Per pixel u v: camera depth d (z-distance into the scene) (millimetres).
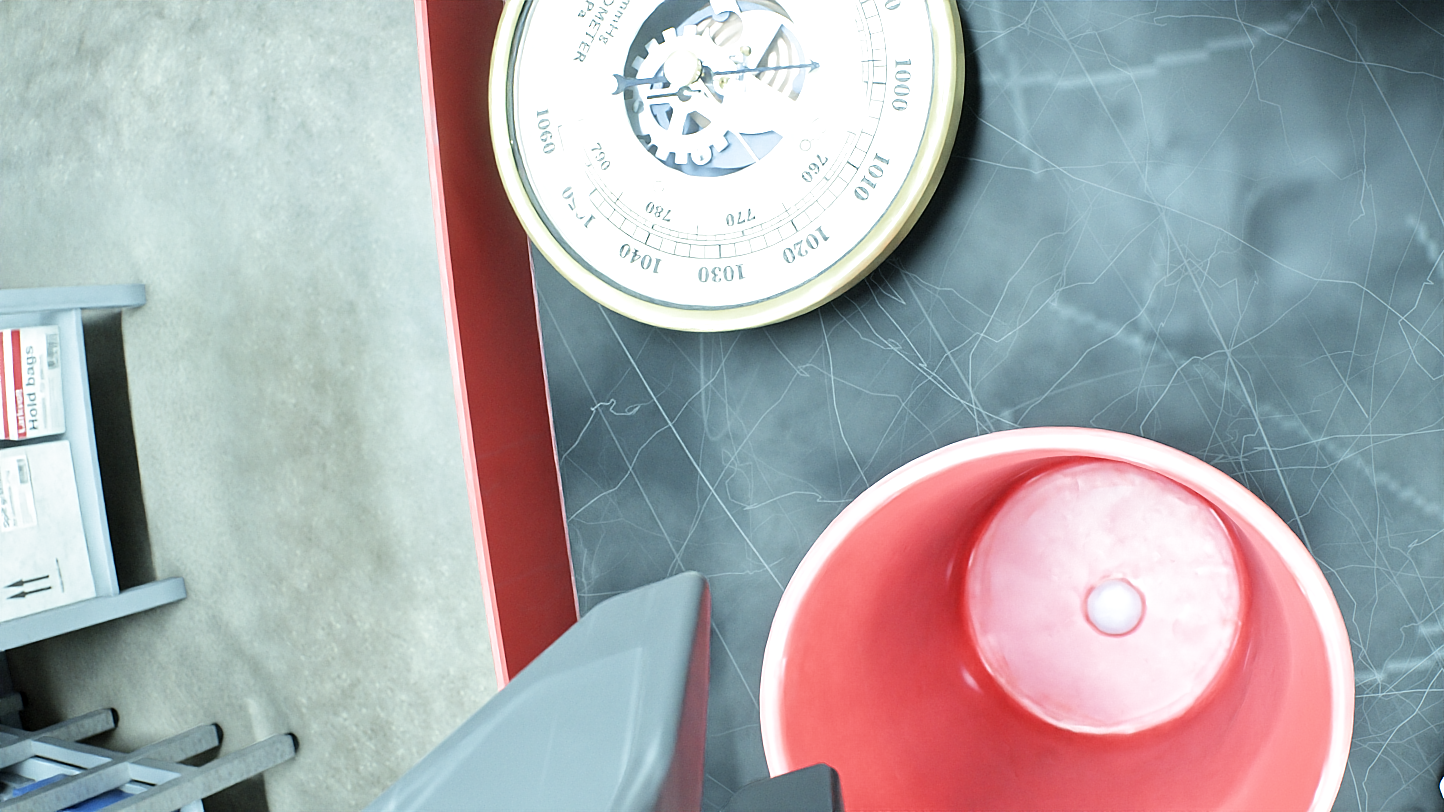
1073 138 280
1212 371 272
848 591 230
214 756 1613
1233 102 263
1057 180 282
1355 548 261
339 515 1454
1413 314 251
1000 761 270
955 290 295
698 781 96
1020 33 282
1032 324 288
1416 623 256
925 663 273
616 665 108
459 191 313
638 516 337
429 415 1380
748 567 325
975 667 291
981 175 289
